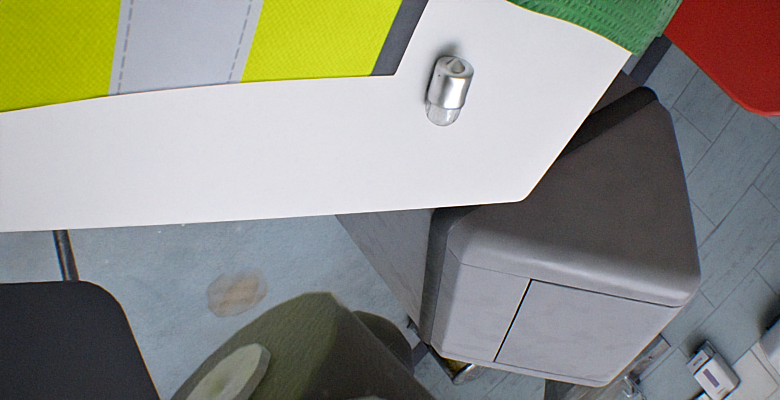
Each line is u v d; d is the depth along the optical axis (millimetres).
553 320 686
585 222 616
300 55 190
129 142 175
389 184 283
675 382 2072
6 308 372
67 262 441
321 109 219
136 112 169
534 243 602
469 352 826
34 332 378
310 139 227
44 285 410
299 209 255
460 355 844
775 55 531
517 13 246
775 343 1668
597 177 653
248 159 214
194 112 183
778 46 528
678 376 2064
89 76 147
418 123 262
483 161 323
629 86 746
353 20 191
